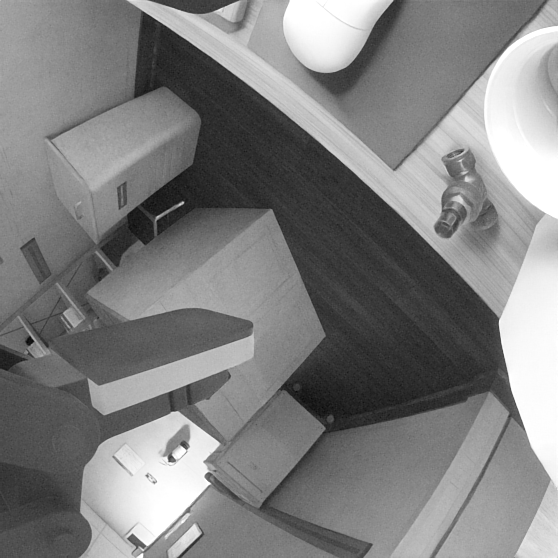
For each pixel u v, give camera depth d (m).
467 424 1.341
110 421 0.061
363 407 2.417
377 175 0.329
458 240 0.313
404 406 2.043
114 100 1.632
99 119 1.491
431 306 1.490
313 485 2.158
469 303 1.346
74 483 0.055
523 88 0.150
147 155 1.536
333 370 2.360
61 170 1.423
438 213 0.311
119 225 2.605
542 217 0.246
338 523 1.535
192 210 2.195
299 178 1.536
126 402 0.059
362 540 1.275
